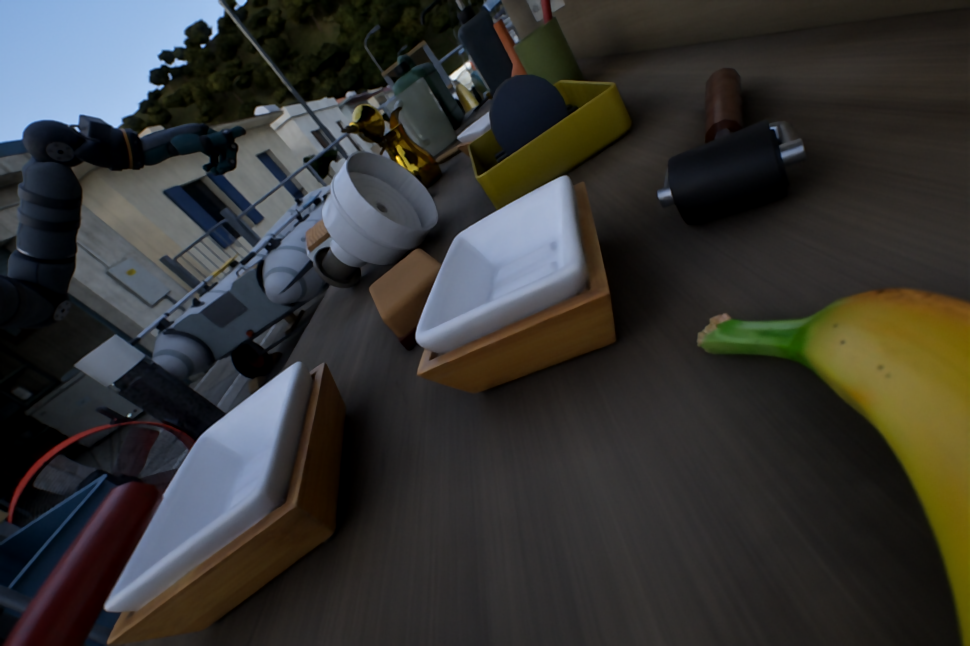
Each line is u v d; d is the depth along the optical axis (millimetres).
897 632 85
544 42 629
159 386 2514
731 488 120
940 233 143
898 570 91
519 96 413
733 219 209
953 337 86
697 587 108
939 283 131
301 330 4040
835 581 95
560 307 170
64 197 605
